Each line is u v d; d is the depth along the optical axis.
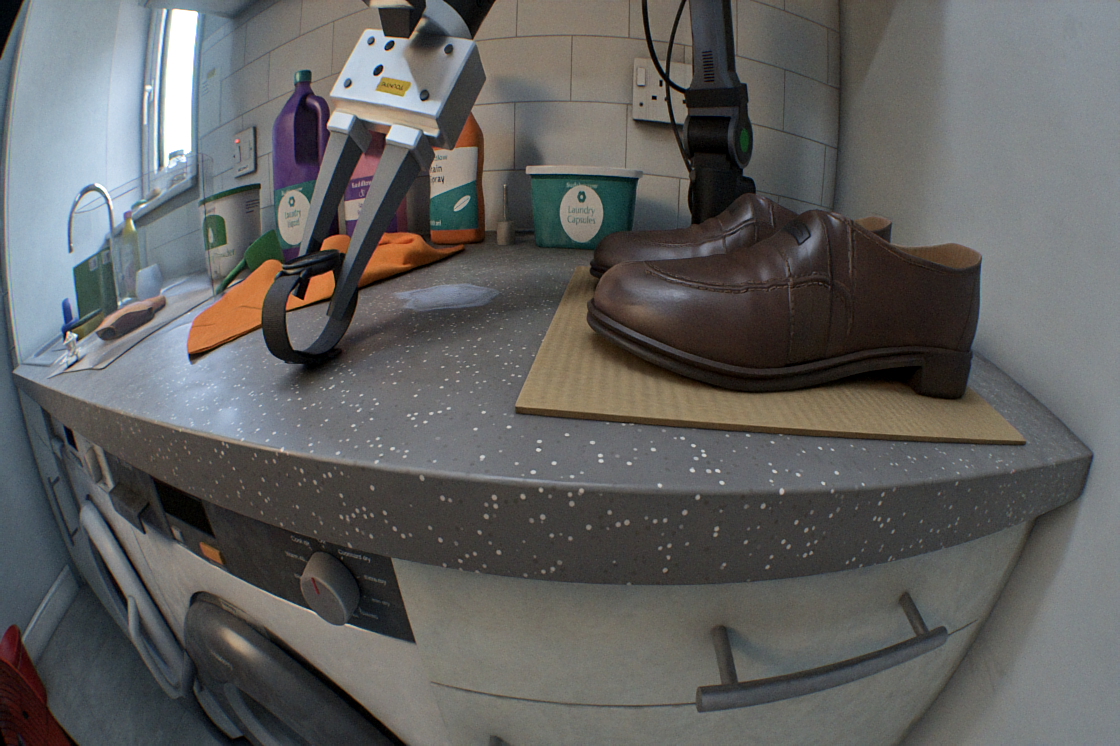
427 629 0.220
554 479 0.130
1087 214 0.104
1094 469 0.112
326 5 0.522
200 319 0.264
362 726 0.322
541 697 0.239
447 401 0.170
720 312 0.177
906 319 0.174
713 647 0.214
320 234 0.211
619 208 0.496
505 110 0.614
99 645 0.498
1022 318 0.222
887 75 0.406
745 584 0.195
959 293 0.160
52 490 0.274
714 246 0.280
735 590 0.197
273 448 0.132
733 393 0.178
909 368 0.193
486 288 0.334
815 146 0.595
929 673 0.252
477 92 0.224
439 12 0.189
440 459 0.136
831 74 0.541
